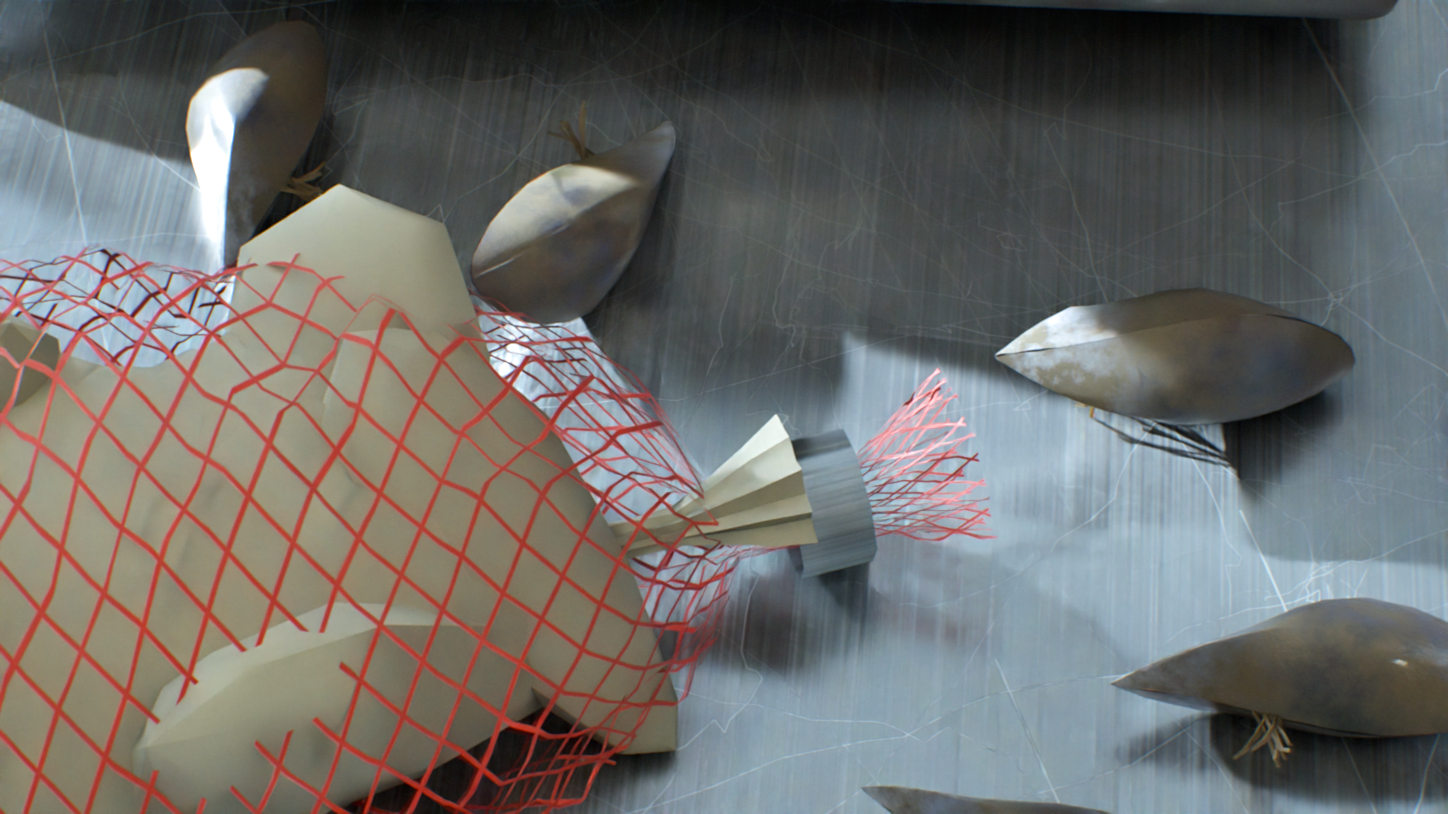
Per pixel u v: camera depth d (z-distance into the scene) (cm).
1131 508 55.8
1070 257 59.1
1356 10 60.3
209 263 59.7
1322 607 51.9
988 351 57.9
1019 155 60.6
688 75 62.1
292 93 59.8
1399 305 58.2
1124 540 55.4
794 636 54.5
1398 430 56.6
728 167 60.7
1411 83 61.3
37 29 63.4
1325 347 55.7
